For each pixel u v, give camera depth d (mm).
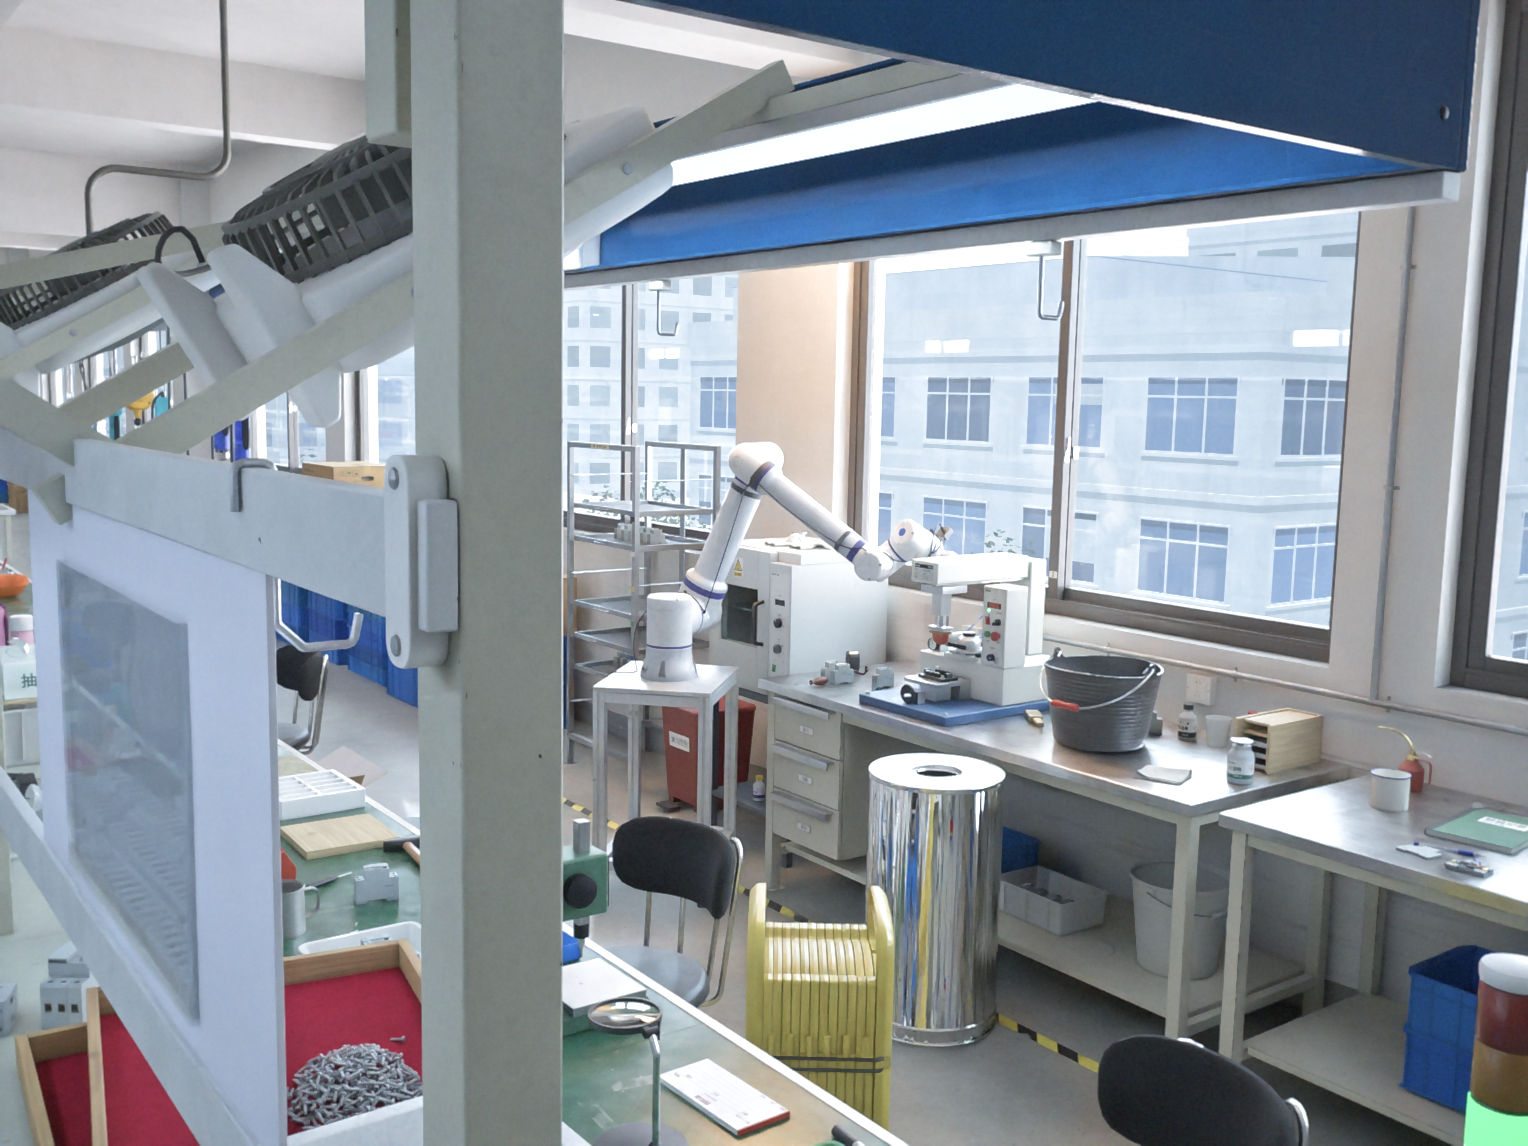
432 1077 529
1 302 2222
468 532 481
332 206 1239
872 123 1161
